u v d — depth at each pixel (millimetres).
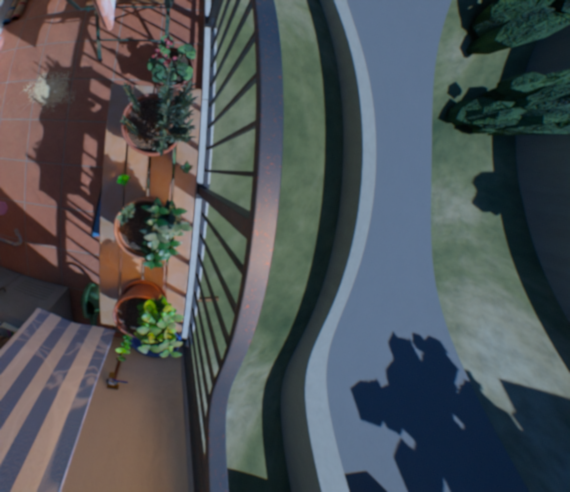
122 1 1098
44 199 1532
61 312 1290
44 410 477
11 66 1562
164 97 511
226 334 611
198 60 1558
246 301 478
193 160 778
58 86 1553
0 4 1376
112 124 782
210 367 669
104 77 1555
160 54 1158
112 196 775
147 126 665
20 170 1538
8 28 1575
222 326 660
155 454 677
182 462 670
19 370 554
